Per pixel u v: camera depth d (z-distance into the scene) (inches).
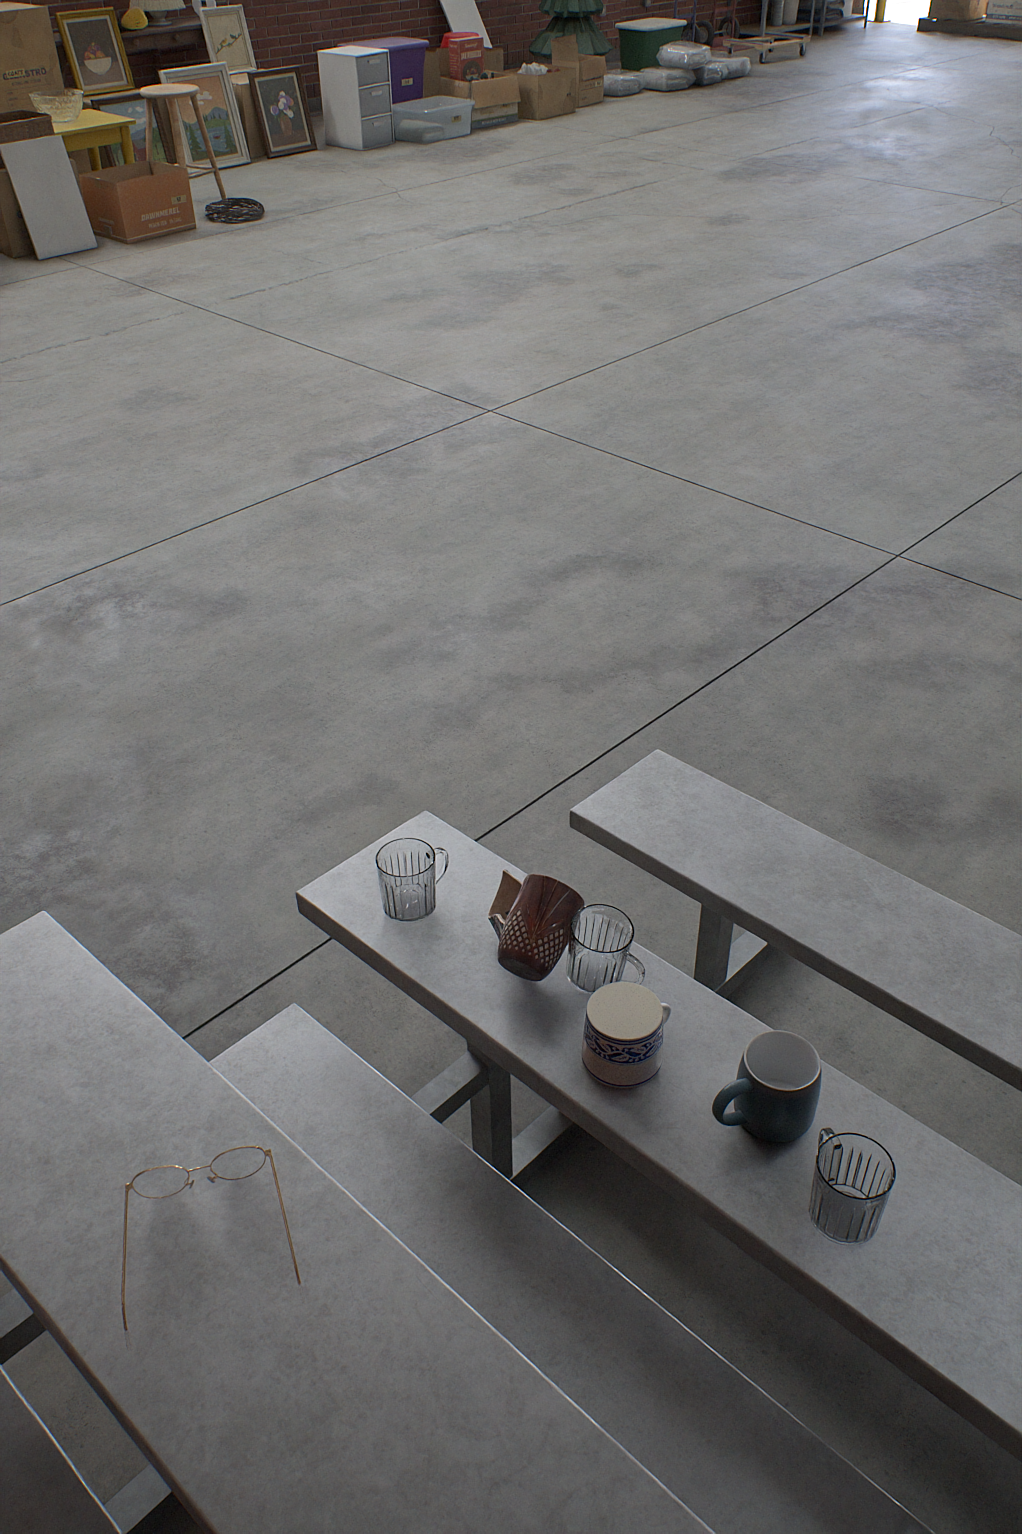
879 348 207.36
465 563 147.91
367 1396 38.23
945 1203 52.26
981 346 207.74
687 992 61.83
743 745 118.19
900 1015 72.16
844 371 198.78
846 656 130.68
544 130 358.98
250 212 284.74
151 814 110.63
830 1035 89.79
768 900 78.42
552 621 136.94
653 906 100.67
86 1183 44.34
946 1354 47.10
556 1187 79.94
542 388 193.86
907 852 105.70
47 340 214.13
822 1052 88.56
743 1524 49.63
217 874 104.19
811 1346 71.45
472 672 128.80
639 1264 75.62
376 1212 60.96
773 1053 55.92
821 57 467.17
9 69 280.65
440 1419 37.66
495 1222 60.47
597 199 291.94
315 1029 70.29
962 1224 51.47
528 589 142.74
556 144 342.99
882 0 544.96
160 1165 44.91
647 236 265.22
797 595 141.11
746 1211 52.03
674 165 320.52
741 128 358.94
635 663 129.93
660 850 82.33
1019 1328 47.89
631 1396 53.71
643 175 311.63
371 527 155.75
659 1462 51.54
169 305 229.38
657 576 144.96
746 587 142.69
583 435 178.74
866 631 134.69
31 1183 44.36
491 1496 35.91
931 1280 49.50
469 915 66.33
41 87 287.67
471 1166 63.01
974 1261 50.14
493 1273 58.34
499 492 163.64
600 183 305.02
